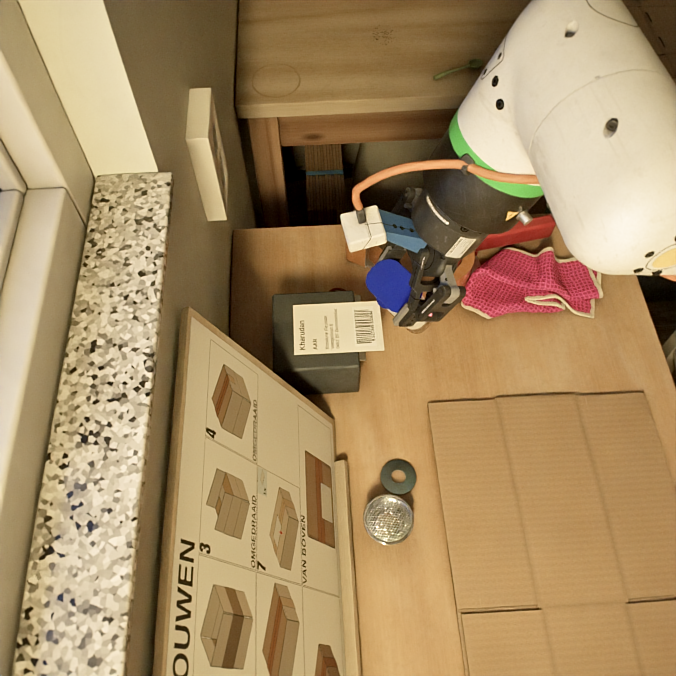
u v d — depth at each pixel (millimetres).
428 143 1604
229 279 982
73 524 415
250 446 642
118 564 402
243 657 543
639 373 889
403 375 894
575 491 801
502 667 704
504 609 738
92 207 550
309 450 761
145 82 543
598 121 406
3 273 455
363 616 740
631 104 401
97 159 556
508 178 514
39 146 469
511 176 514
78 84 491
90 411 454
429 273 651
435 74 1178
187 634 488
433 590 753
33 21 445
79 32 454
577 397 865
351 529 778
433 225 604
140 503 425
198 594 512
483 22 1254
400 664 714
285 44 1229
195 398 578
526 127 462
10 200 480
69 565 402
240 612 556
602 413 852
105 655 376
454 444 834
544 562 759
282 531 656
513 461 821
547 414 853
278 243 1015
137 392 461
